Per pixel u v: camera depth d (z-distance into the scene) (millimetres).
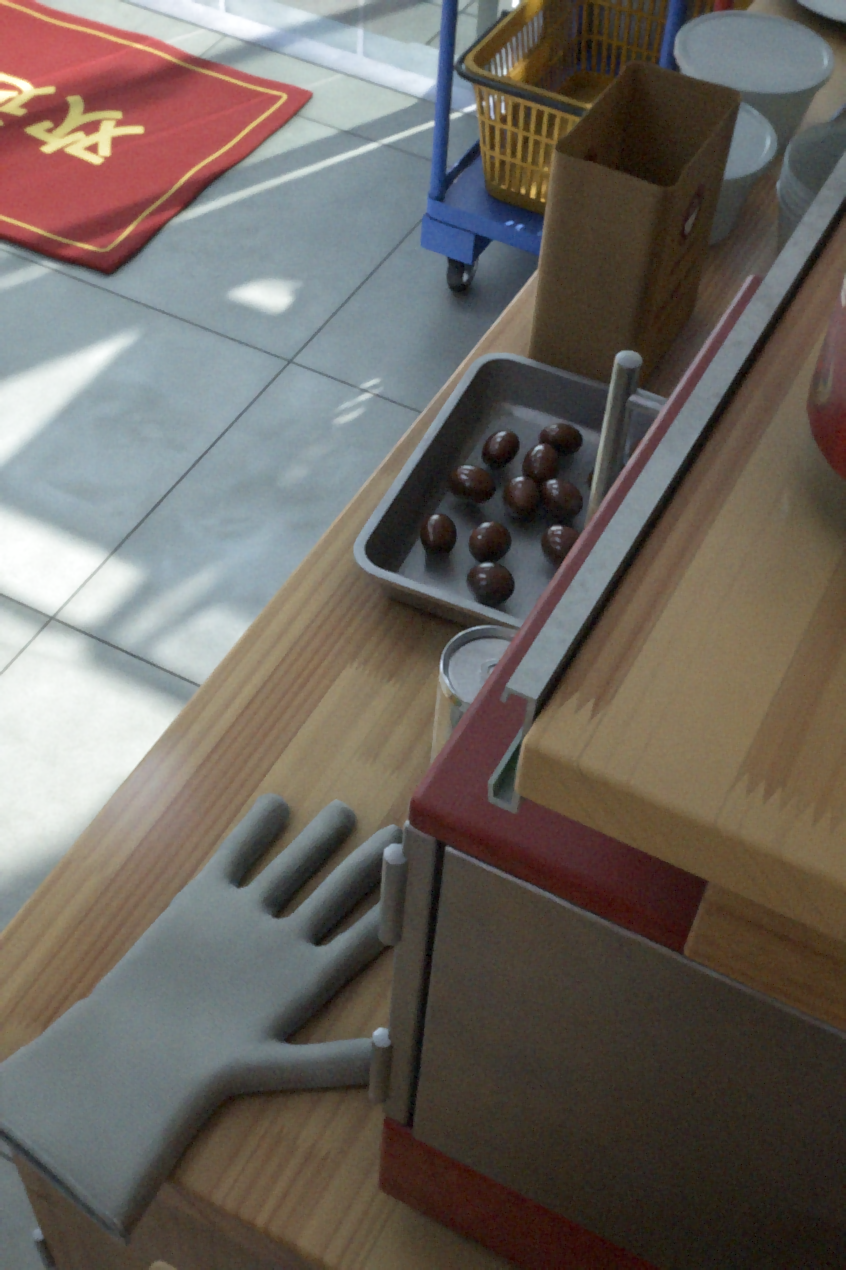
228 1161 694
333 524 957
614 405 688
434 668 886
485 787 456
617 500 538
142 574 2066
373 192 2670
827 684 378
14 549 2083
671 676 377
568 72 2635
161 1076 698
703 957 407
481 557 923
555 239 973
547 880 444
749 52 1360
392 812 821
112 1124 685
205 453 2224
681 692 374
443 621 910
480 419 1019
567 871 439
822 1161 477
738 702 373
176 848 799
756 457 430
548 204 960
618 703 370
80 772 1854
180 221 2585
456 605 873
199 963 739
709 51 1972
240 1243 702
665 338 1065
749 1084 467
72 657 1968
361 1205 685
